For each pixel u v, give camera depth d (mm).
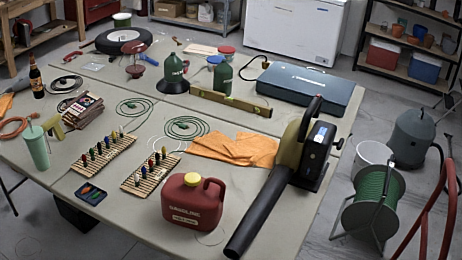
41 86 1769
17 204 2096
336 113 1804
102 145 1499
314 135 1289
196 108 1806
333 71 3965
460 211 2257
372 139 2942
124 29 2443
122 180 1362
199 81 2035
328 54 3868
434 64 3591
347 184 2478
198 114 1763
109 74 2056
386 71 3880
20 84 1831
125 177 1377
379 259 1945
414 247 2009
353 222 1933
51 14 4287
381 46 3796
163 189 1160
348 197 2311
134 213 1233
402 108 3415
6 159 1402
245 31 4172
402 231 2124
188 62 2178
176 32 4635
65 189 1294
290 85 1885
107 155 1448
